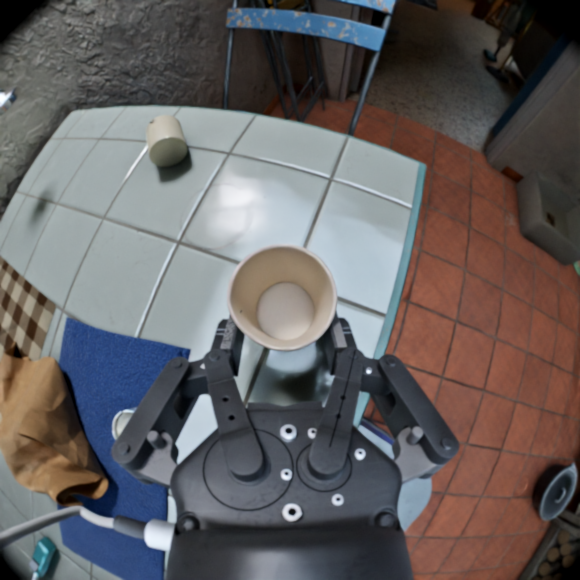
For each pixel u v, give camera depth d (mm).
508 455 800
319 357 194
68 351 193
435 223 1016
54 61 194
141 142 242
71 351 192
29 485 126
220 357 120
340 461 71
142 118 253
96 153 244
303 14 338
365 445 83
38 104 219
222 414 88
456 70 1316
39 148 267
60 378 171
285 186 223
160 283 207
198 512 61
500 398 859
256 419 93
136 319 201
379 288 203
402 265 213
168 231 217
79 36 200
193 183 226
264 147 233
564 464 749
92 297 206
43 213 230
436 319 934
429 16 1627
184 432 183
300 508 62
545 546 580
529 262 979
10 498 153
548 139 714
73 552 145
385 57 1307
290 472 74
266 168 228
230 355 128
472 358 899
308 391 189
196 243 213
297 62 982
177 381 106
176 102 546
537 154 831
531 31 849
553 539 566
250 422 92
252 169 228
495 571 636
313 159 229
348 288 204
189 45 450
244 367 193
